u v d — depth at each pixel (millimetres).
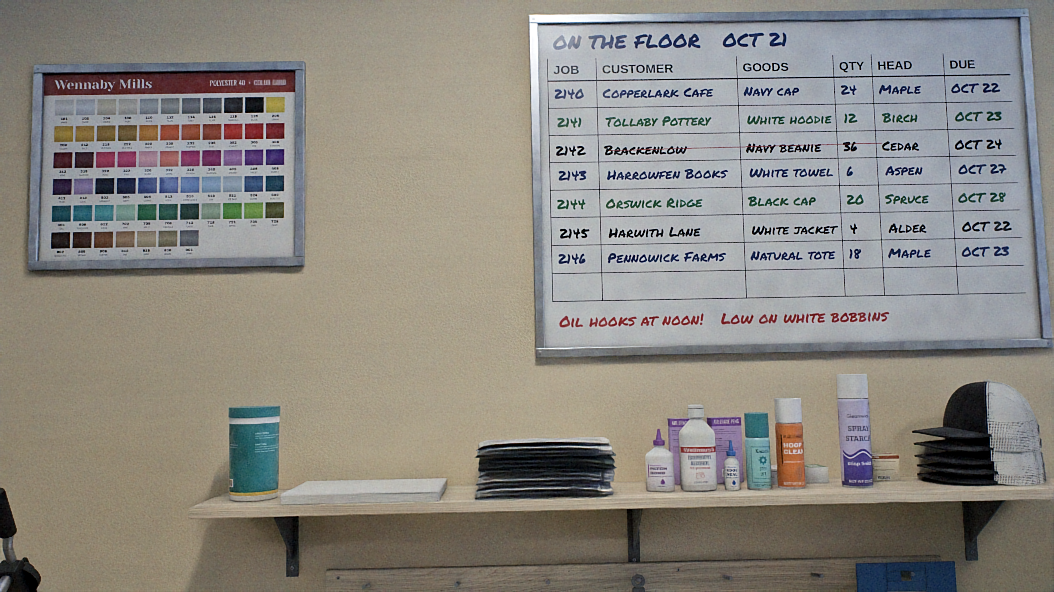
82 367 2005
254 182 2042
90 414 1996
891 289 2044
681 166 2062
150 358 2010
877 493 1762
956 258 2053
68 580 1962
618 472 2004
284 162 2047
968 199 2066
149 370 2007
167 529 1976
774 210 2056
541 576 1961
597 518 1994
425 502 1747
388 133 2066
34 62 2067
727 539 1994
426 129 2068
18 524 1972
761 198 2058
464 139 2068
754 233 2051
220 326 2019
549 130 2065
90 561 1967
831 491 1789
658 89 2078
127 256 2022
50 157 2039
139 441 1992
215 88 2061
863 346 2021
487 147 2067
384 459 1998
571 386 2020
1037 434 1859
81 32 2076
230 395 2005
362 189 2053
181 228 2030
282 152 2050
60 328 2012
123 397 2001
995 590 1994
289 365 2013
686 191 2057
